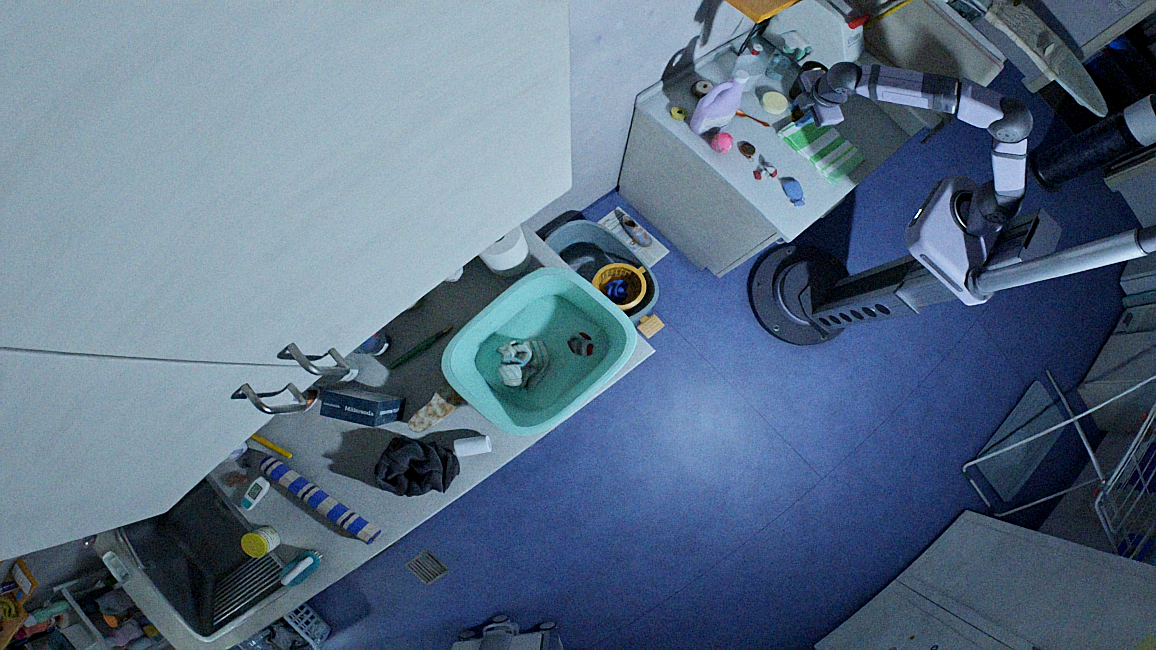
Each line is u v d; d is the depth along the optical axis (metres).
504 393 1.190
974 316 2.150
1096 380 1.931
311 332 0.491
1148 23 2.491
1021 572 1.348
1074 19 1.697
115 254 0.206
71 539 0.394
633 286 1.987
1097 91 1.425
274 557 1.122
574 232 1.989
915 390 2.099
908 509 2.023
